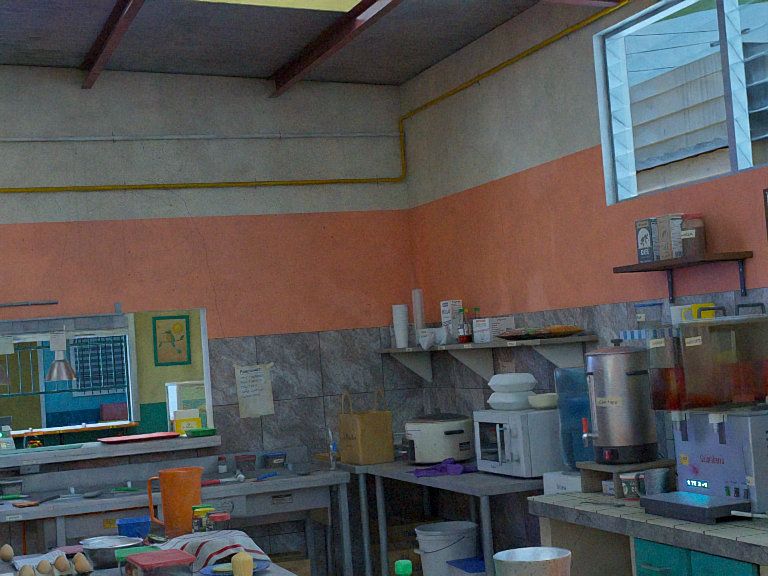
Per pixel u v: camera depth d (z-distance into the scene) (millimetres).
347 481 6209
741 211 4346
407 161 7175
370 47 6362
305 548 6851
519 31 5810
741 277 4350
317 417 6925
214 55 6410
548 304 5690
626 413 4435
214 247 6791
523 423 5104
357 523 6962
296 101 7008
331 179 7047
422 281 7063
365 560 6241
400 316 6825
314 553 6795
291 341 6903
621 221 5075
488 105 6156
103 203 6603
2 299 6395
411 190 7142
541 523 4587
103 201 6604
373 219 7117
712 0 7207
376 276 7100
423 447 5980
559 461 5148
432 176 6850
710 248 4525
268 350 6855
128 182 6656
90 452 6327
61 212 6526
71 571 3540
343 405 6441
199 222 6772
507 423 5218
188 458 6646
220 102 6858
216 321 6767
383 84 7200
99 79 6640
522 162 5853
